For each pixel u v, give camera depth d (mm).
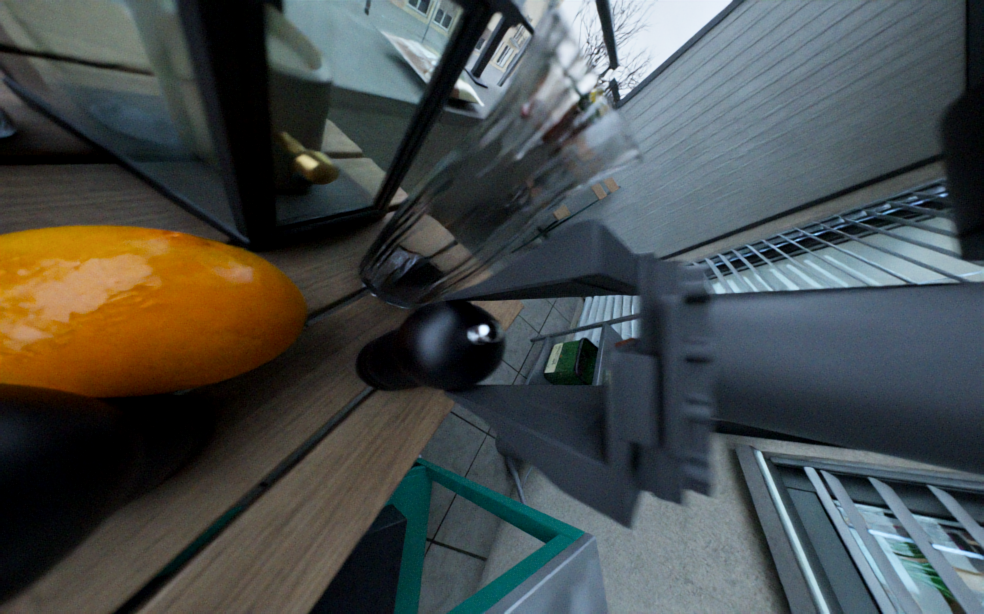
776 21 975
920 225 936
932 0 844
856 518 480
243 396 123
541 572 246
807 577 437
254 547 108
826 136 1145
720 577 499
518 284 80
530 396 106
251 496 529
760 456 615
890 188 1112
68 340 61
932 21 870
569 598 246
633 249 1897
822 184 1269
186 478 103
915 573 518
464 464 878
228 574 101
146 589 303
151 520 94
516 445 82
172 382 80
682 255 1755
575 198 1762
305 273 165
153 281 70
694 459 59
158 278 71
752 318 62
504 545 804
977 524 421
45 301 59
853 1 893
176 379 80
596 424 83
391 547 429
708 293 54
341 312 171
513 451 921
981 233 57
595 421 84
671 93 1220
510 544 796
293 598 110
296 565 114
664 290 58
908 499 499
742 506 563
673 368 51
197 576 96
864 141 1119
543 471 74
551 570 249
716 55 1087
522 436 80
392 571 417
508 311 304
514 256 1728
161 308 70
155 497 97
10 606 74
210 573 98
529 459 78
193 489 103
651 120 1316
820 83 1044
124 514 91
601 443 72
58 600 78
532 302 1643
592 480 64
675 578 533
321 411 142
